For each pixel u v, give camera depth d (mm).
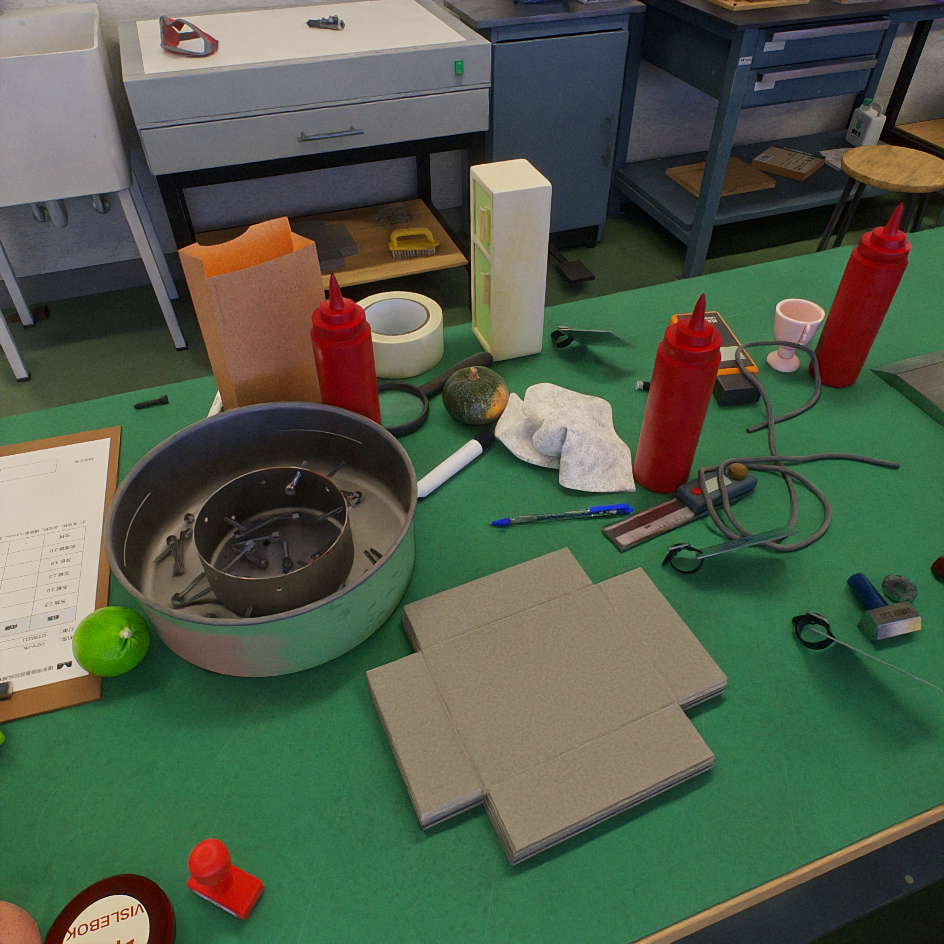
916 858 1090
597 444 742
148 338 2402
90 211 2433
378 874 490
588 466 735
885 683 590
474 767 521
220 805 523
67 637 619
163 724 566
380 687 564
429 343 869
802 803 522
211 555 675
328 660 599
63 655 606
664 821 514
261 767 542
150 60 1814
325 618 561
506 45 2219
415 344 856
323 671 599
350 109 1905
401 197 2770
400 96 1927
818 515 721
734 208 2660
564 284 2641
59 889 484
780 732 560
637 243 2862
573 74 2346
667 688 563
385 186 2722
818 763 543
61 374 2263
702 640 619
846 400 849
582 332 874
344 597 559
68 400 2171
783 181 2827
